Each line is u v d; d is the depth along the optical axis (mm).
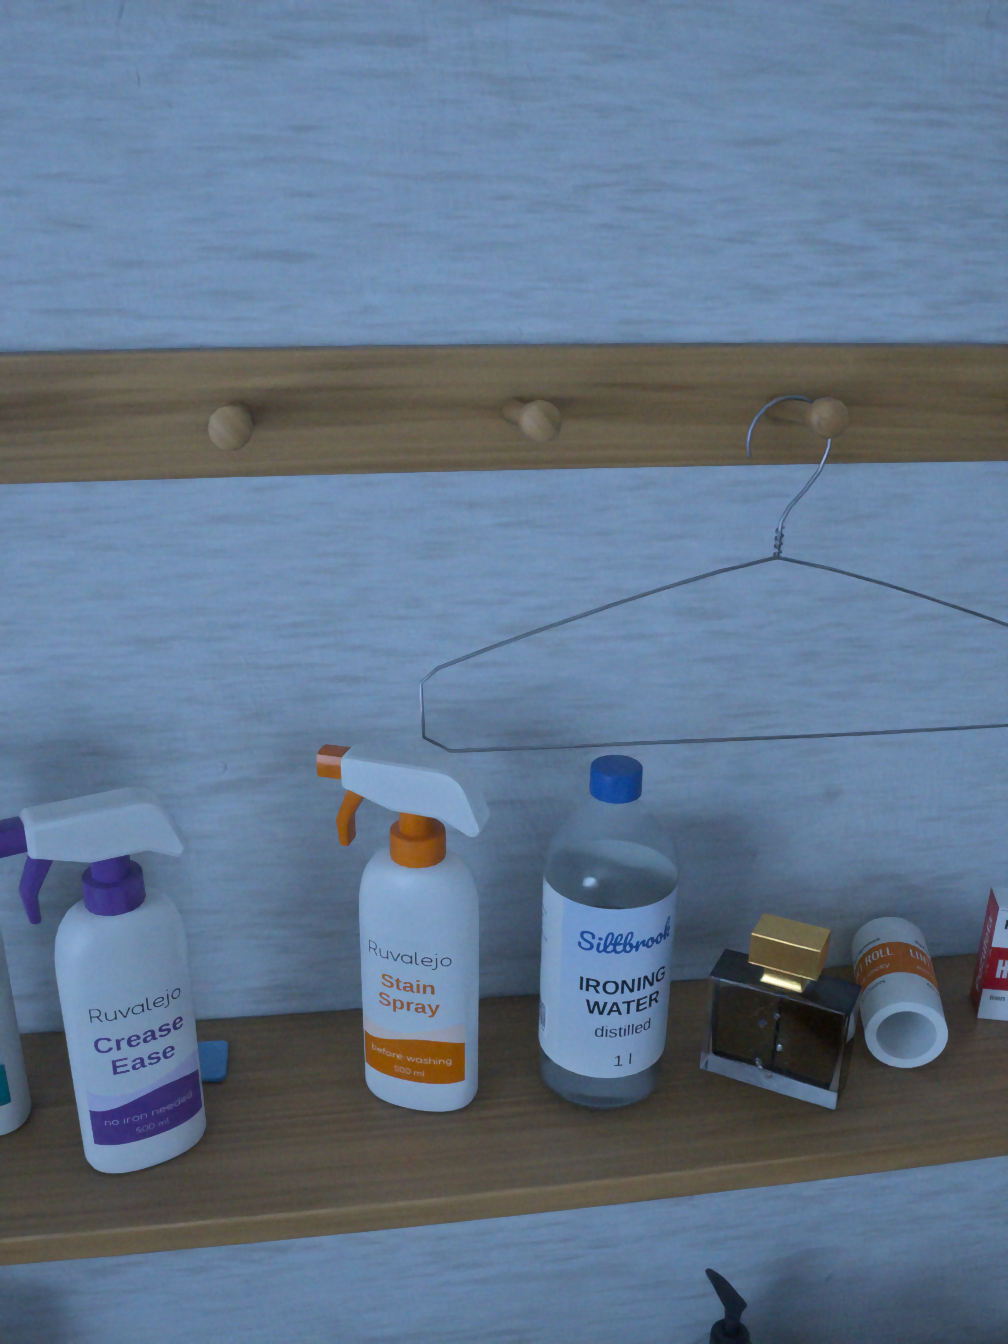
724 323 737
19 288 670
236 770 795
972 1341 1120
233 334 697
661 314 729
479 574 772
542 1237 986
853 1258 1052
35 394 675
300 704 785
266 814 810
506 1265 992
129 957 676
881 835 891
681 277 723
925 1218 1047
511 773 826
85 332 684
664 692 821
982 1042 845
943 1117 777
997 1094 797
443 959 734
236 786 800
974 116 713
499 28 659
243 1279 956
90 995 675
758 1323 1064
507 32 660
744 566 750
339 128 665
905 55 695
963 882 918
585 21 664
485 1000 884
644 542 780
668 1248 1013
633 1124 771
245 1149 746
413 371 702
